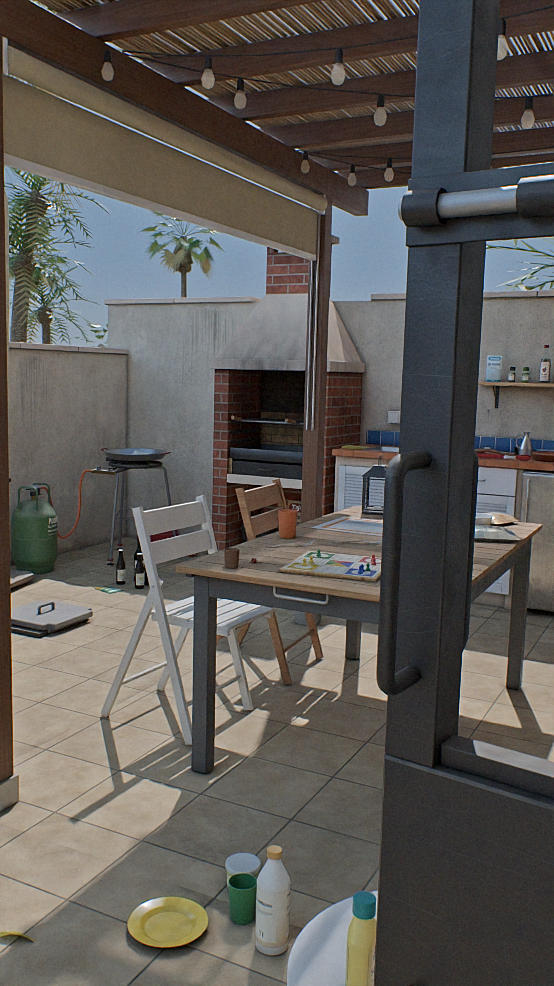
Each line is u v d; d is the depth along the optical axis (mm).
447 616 549
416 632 552
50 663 4037
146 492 7040
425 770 557
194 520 3466
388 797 575
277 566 2853
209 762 2971
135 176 3079
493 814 532
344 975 1260
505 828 529
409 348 536
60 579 5655
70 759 3048
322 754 3141
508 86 3153
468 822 543
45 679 3827
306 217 4344
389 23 2826
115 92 2900
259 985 1945
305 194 4188
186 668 4016
